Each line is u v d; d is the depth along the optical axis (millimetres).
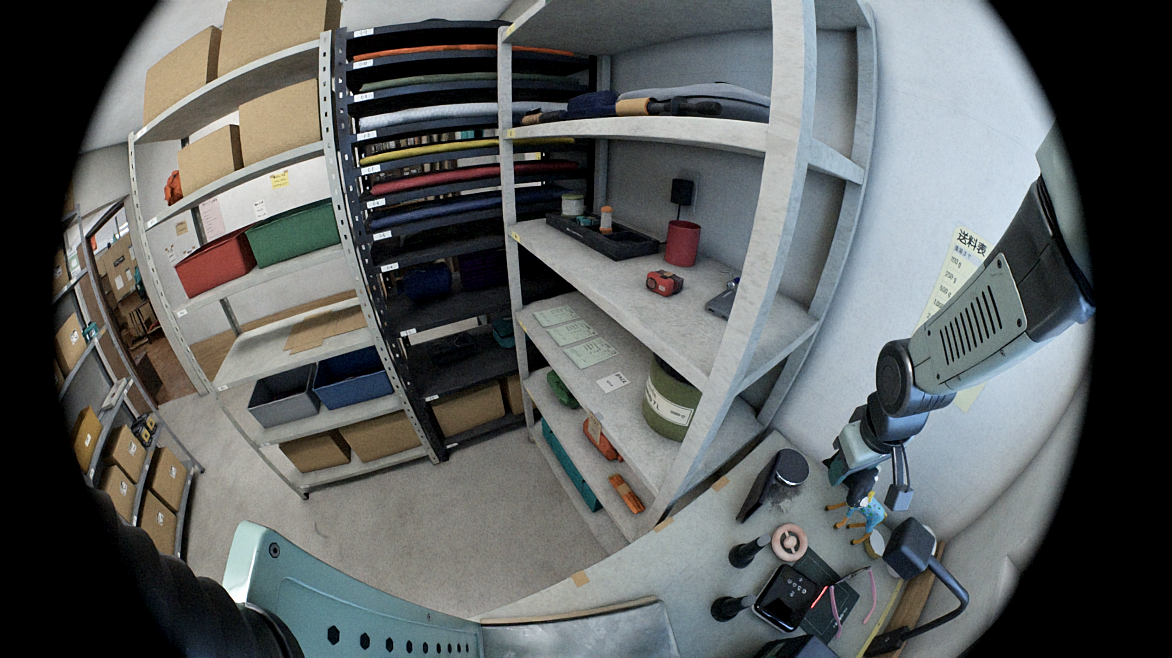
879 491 423
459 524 1198
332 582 64
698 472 610
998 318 53
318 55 519
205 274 583
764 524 485
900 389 159
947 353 103
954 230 241
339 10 572
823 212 490
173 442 941
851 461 228
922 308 335
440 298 1275
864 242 425
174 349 1170
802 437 639
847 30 252
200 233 681
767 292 291
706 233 796
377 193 827
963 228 222
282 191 1472
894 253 371
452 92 805
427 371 1397
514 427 1732
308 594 51
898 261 367
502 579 992
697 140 306
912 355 149
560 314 1171
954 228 241
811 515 474
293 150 589
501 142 861
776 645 233
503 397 1764
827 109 394
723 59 542
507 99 790
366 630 68
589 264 720
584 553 1115
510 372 1431
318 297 1972
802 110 188
